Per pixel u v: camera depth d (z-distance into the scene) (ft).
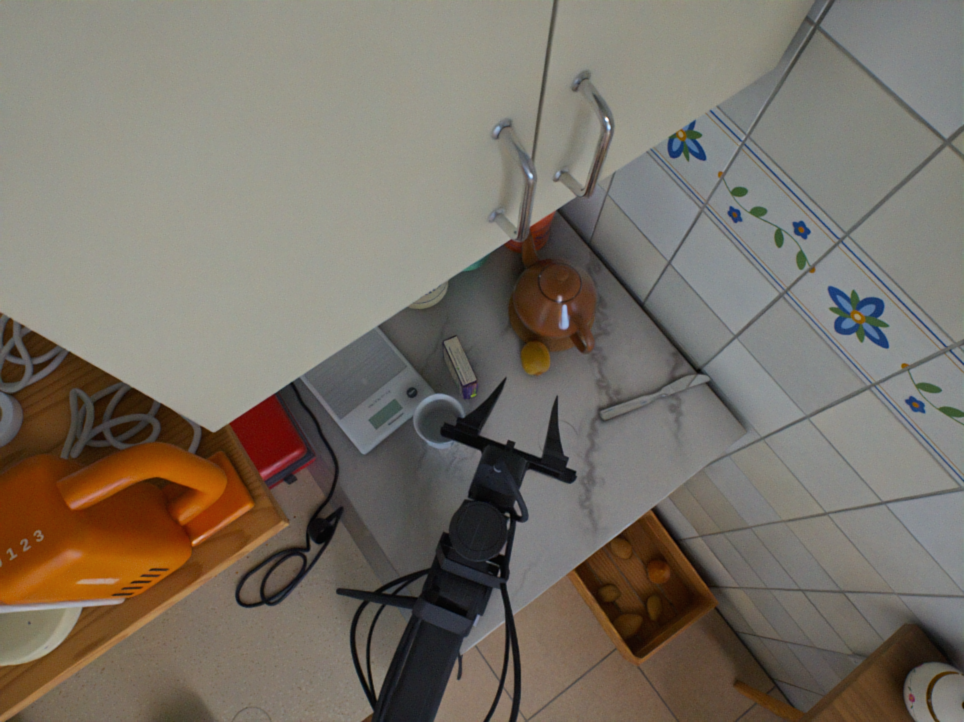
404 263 1.530
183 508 1.753
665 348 3.626
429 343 3.644
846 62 1.824
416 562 3.279
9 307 0.894
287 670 3.125
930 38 1.600
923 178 1.831
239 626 3.188
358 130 1.045
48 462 1.338
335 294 1.446
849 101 1.886
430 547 3.302
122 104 0.751
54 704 3.082
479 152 1.330
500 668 5.819
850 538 3.281
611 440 3.467
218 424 1.619
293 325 1.443
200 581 1.810
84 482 1.311
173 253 1.012
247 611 3.210
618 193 3.272
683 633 5.899
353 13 0.849
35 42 0.639
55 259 0.876
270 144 0.951
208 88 0.806
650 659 5.833
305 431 3.492
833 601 3.849
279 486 3.402
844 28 1.772
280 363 1.556
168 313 1.128
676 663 5.820
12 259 0.832
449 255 1.648
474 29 1.018
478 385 3.566
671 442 3.462
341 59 0.901
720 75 1.771
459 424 2.565
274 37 0.805
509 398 3.542
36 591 1.284
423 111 1.108
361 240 1.328
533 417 3.509
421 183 1.291
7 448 1.907
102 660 3.142
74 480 1.310
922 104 1.711
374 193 1.219
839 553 3.461
